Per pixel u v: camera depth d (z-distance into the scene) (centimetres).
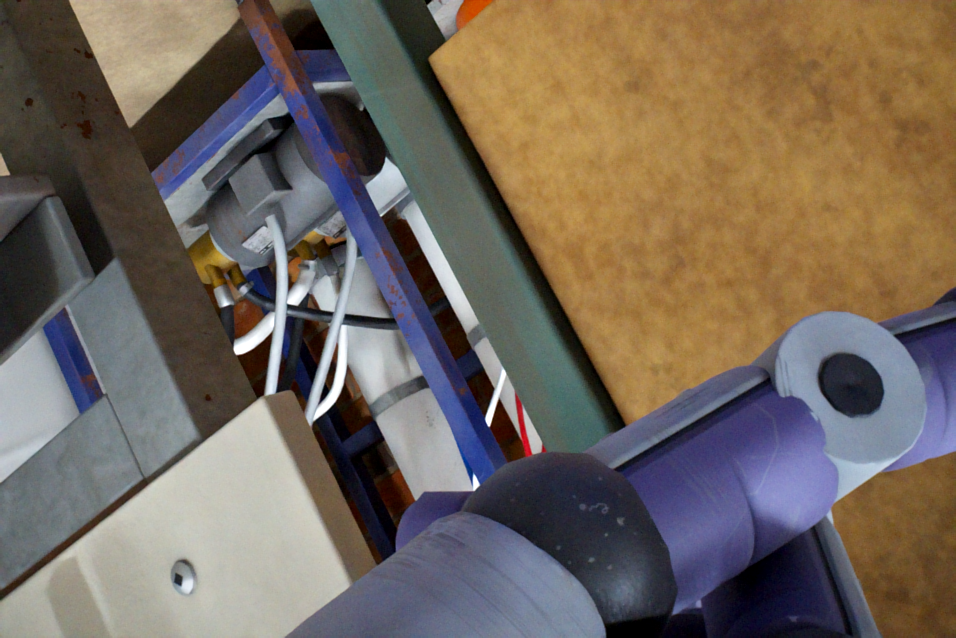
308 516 66.2
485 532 18.2
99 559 74.0
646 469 19.1
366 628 17.2
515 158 65.1
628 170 62.0
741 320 59.5
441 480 299.4
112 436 75.9
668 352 61.4
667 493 18.9
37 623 76.9
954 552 55.2
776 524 19.4
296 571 66.7
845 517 57.5
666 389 61.5
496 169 65.7
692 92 60.2
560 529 18.3
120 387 75.4
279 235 271.3
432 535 18.5
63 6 81.8
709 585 19.2
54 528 78.8
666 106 60.9
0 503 81.2
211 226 284.6
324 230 296.4
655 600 18.4
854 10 56.3
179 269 77.2
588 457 19.2
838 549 21.0
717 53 59.5
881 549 56.7
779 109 58.2
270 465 67.3
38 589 76.7
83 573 74.7
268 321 303.7
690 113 60.3
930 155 55.0
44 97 77.8
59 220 72.9
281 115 277.8
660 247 61.4
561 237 64.0
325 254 304.8
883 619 56.8
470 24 66.1
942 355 20.7
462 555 17.9
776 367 20.0
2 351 75.5
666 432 19.5
